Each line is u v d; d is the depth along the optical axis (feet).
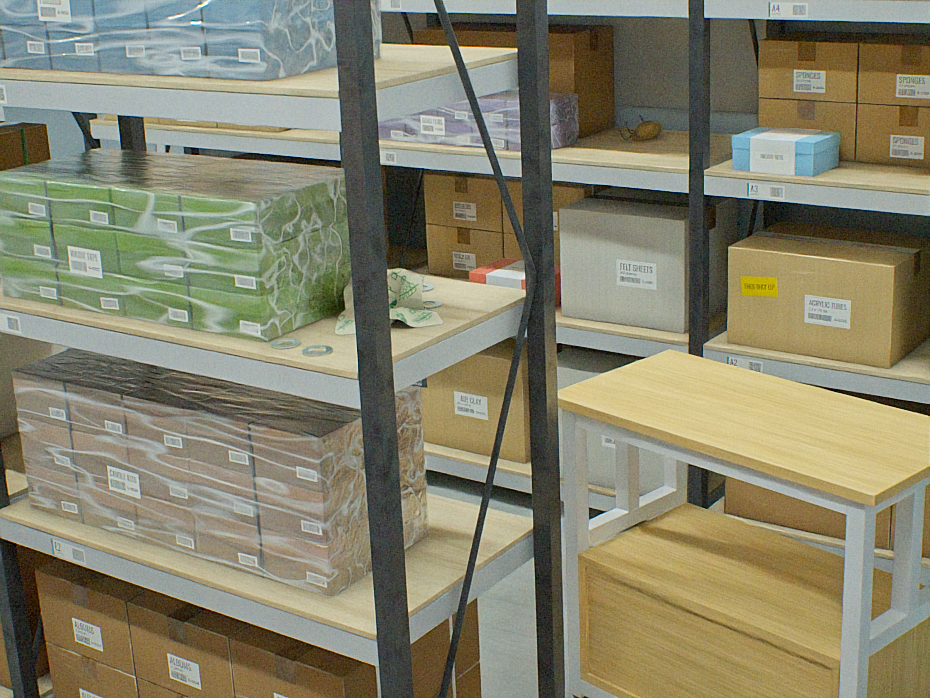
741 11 11.546
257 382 7.997
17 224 9.026
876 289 11.628
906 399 11.632
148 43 7.952
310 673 8.620
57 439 9.472
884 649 9.259
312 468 8.223
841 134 12.174
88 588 9.699
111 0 8.046
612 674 10.537
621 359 13.728
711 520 10.899
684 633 9.889
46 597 10.012
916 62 11.642
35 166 9.248
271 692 8.879
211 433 8.614
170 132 15.656
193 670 9.260
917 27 12.495
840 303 11.845
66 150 19.361
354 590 8.508
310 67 7.807
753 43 12.748
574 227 13.208
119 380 9.253
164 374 9.328
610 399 10.070
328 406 8.626
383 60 8.191
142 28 7.969
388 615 7.893
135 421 8.987
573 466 10.283
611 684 10.551
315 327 8.338
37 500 9.789
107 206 8.517
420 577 8.630
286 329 8.242
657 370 10.604
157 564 8.955
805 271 11.955
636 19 14.027
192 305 8.341
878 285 11.609
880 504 8.605
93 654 9.872
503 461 14.405
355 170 7.172
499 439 8.583
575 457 10.248
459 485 14.883
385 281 7.400
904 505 8.941
